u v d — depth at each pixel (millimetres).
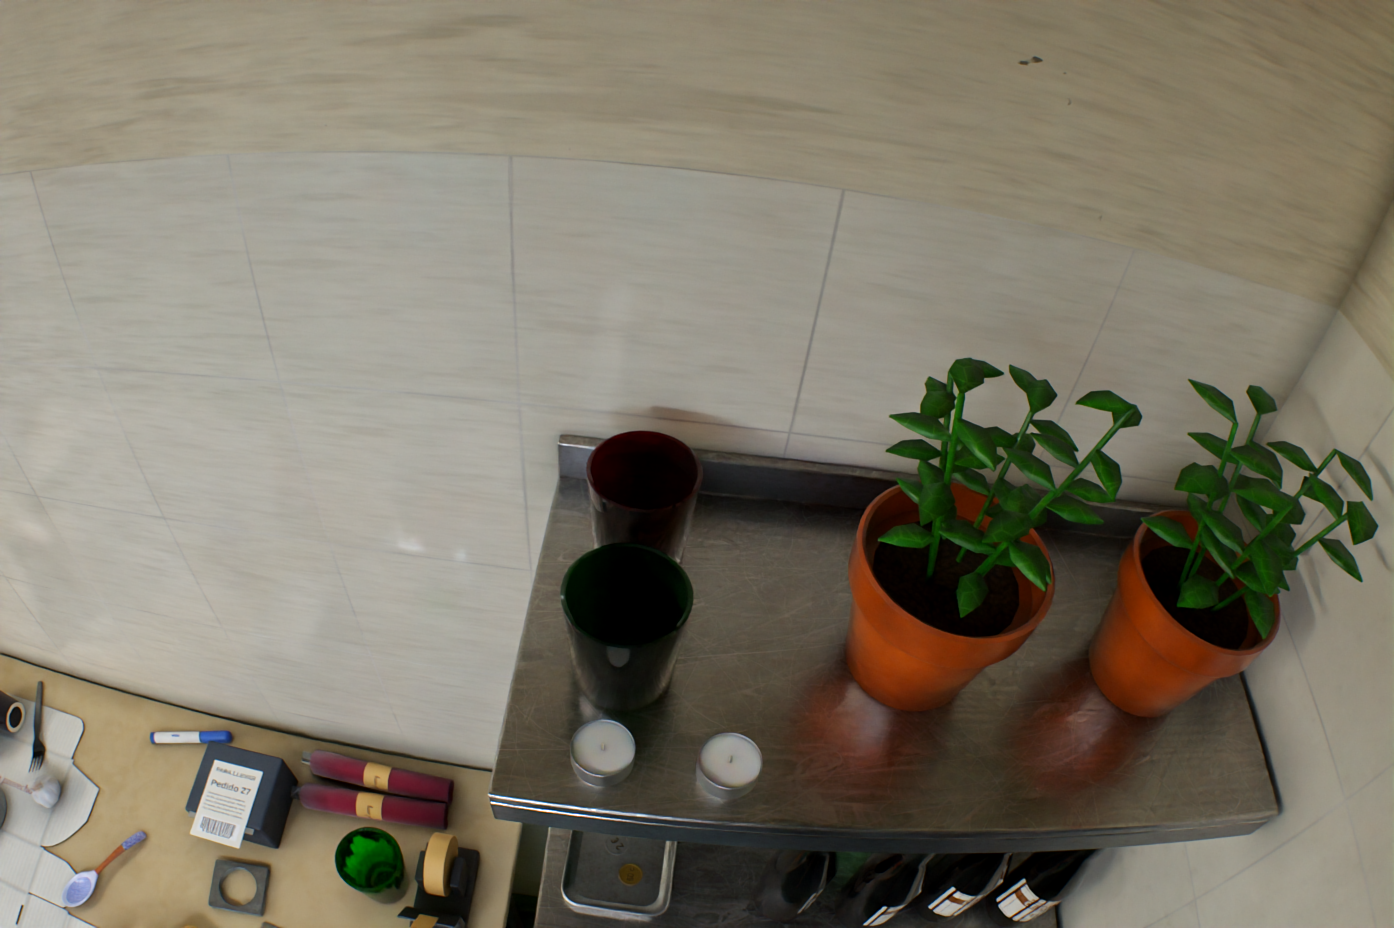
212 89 431
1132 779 491
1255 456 411
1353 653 436
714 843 487
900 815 471
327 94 438
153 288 545
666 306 543
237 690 1008
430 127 456
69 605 911
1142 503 634
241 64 420
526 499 686
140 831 922
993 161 447
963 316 529
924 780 488
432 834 1001
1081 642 572
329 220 504
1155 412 569
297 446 660
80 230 504
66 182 473
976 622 465
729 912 767
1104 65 392
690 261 517
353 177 481
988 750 505
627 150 464
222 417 640
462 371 592
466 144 464
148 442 669
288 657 921
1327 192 416
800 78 424
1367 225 425
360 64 425
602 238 508
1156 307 504
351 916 903
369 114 449
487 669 889
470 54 422
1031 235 479
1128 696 516
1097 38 381
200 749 1029
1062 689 542
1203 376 540
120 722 1032
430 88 437
